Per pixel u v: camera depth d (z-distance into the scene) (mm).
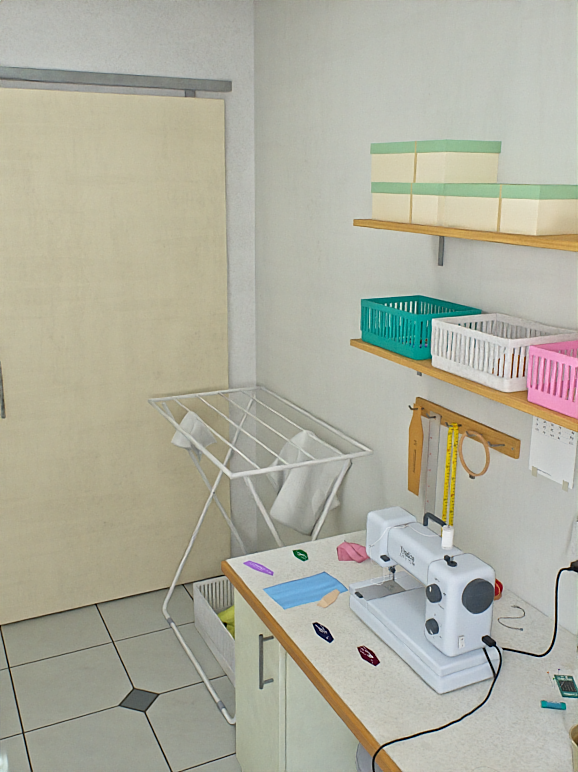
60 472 3229
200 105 3124
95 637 3210
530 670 1769
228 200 3316
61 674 2973
